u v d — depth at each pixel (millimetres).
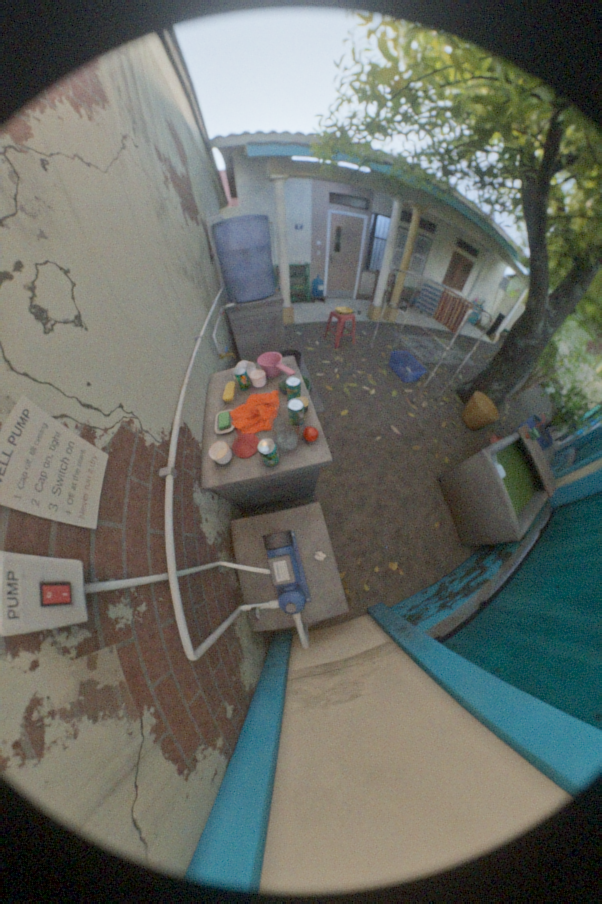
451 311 976
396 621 633
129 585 185
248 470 669
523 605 266
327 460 686
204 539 554
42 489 89
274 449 585
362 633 684
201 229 705
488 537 778
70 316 111
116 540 209
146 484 344
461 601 560
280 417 783
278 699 281
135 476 311
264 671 453
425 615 626
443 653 282
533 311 477
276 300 1486
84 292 121
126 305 258
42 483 91
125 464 285
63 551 98
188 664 202
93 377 200
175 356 563
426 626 533
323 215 1630
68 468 141
